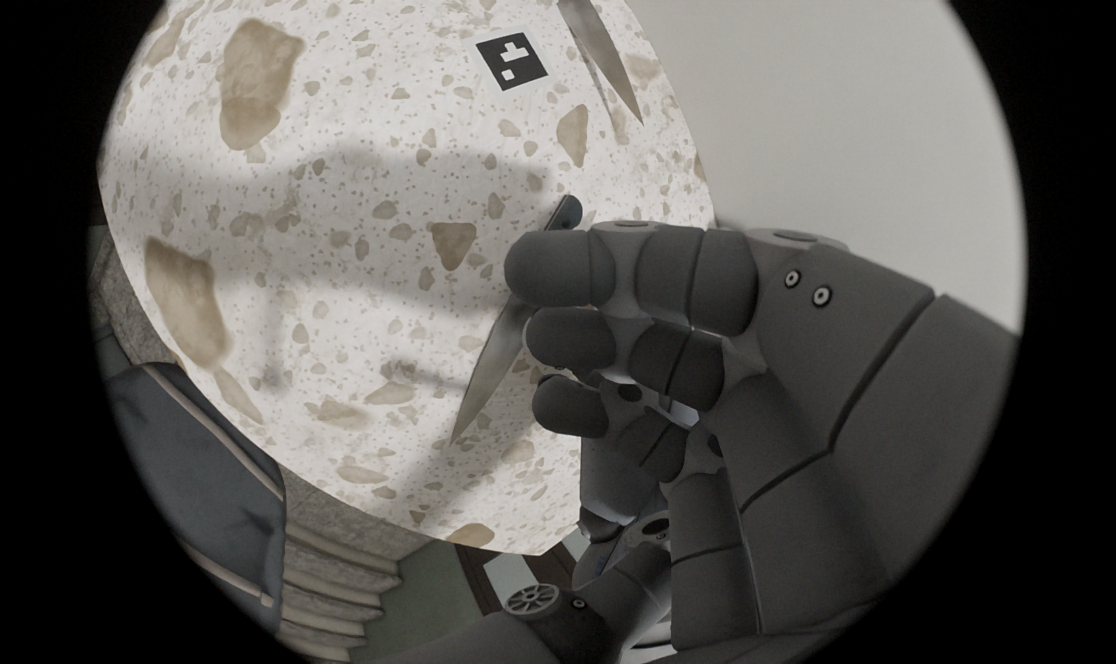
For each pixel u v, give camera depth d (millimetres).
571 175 272
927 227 121
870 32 80
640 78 308
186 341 79
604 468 104
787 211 318
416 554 837
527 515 312
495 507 278
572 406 87
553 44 236
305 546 425
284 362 145
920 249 139
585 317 87
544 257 67
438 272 216
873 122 140
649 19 281
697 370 65
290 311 148
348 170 164
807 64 170
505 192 238
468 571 735
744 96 268
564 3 218
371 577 554
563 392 91
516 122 232
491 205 233
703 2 210
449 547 867
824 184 243
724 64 257
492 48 205
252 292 127
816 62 159
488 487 268
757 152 306
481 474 260
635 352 79
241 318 120
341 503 665
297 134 134
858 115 153
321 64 129
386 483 197
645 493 92
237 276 117
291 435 143
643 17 285
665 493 68
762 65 218
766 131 275
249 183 116
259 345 131
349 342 179
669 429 74
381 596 537
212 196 94
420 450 219
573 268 66
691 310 54
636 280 63
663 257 57
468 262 229
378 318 192
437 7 167
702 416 67
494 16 198
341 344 175
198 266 91
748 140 307
